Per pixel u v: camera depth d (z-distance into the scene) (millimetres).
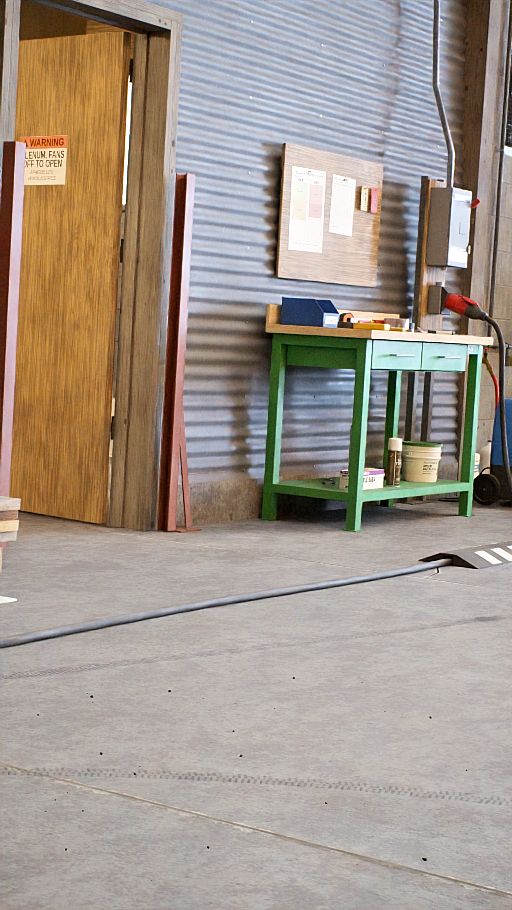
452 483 8358
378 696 4134
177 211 7043
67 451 7297
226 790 3230
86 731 3613
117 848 2827
